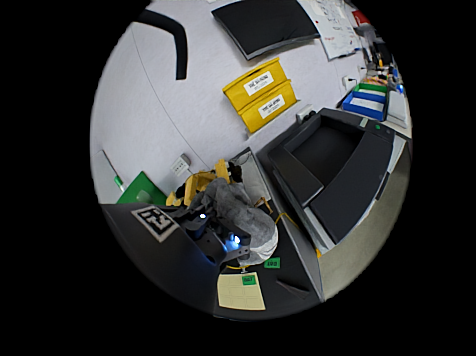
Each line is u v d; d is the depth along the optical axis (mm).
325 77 453
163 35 178
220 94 386
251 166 354
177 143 408
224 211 116
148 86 259
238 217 113
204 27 238
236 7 191
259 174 301
